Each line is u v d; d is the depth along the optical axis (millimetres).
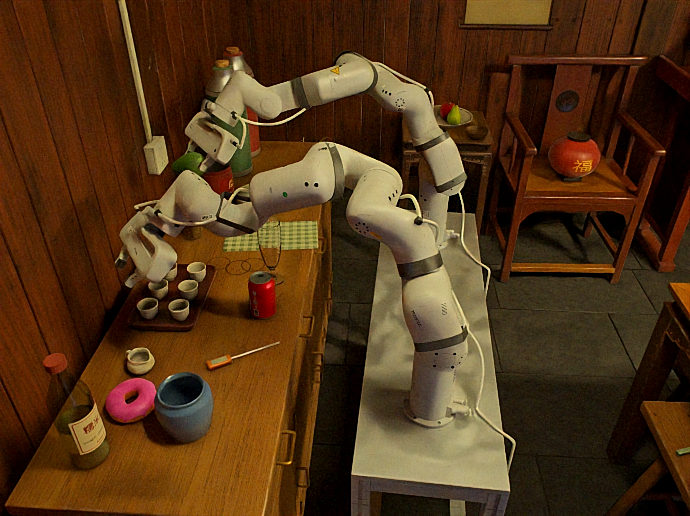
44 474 1084
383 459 1242
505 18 2841
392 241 1044
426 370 1234
